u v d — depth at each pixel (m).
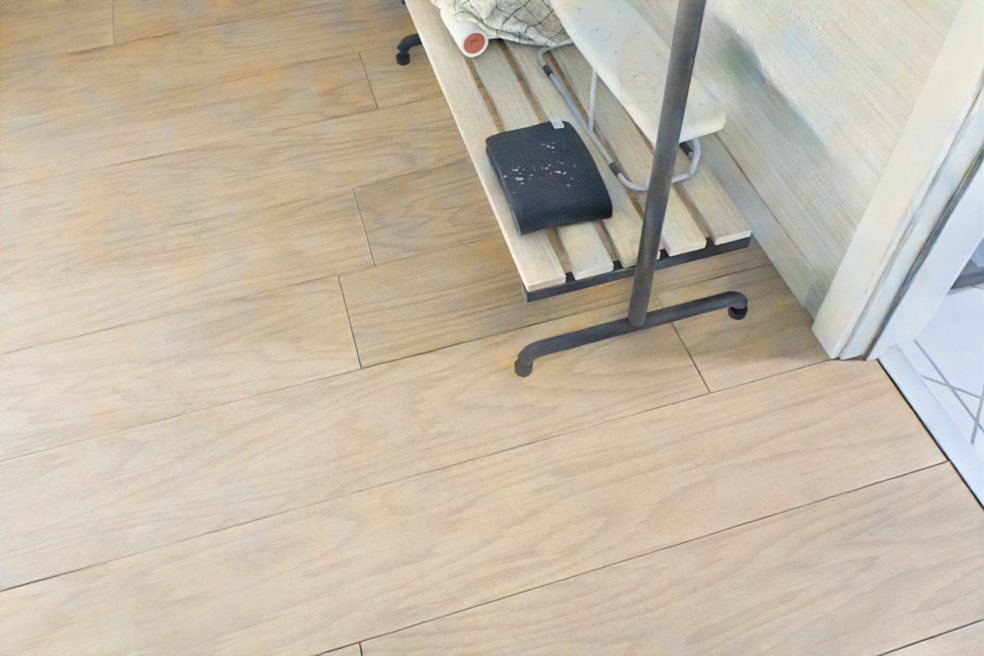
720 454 1.082
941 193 0.908
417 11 1.411
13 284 1.292
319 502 1.059
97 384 1.175
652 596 0.973
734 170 1.318
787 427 1.104
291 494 1.064
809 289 1.190
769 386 1.143
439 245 1.317
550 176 1.118
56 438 1.124
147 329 1.232
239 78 1.592
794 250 1.203
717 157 1.363
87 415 1.144
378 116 1.512
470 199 1.378
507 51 1.620
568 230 1.096
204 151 1.467
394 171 1.423
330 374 1.174
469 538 1.023
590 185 1.107
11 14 1.745
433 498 1.056
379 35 1.664
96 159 1.462
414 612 0.970
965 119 0.830
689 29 0.772
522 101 1.259
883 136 0.957
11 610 0.984
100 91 1.579
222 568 1.008
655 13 1.463
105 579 1.004
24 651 0.955
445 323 1.224
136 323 1.239
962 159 0.869
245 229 1.350
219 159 1.454
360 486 1.069
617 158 1.178
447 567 1.001
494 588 0.984
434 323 1.224
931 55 0.853
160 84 1.587
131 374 1.184
